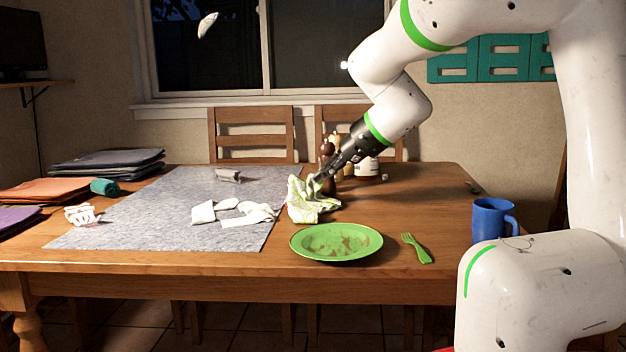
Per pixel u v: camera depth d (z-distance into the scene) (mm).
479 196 1216
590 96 567
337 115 1973
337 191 1303
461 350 539
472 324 513
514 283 476
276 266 827
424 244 906
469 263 516
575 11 574
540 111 1965
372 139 1013
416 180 1400
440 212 1096
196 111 2076
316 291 896
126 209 1175
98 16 2018
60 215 1145
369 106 1958
